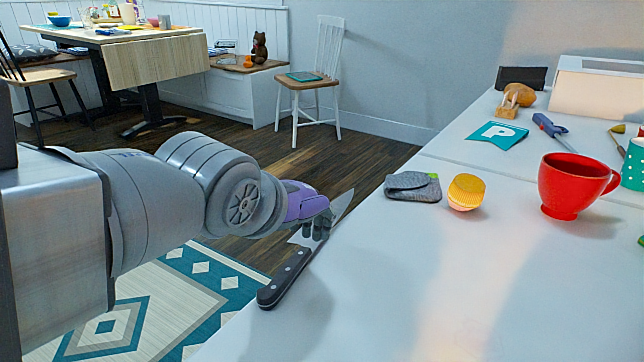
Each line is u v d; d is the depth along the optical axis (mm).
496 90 1426
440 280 522
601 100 1130
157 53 2622
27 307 159
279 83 2891
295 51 3178
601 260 565
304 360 410
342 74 3013
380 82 2858
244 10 3272
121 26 2799
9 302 143
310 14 2966
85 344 1286
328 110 3203
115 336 1315
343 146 2831
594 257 571
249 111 3060
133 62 2500
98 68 3101
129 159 213
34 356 1245
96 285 184
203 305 1442
